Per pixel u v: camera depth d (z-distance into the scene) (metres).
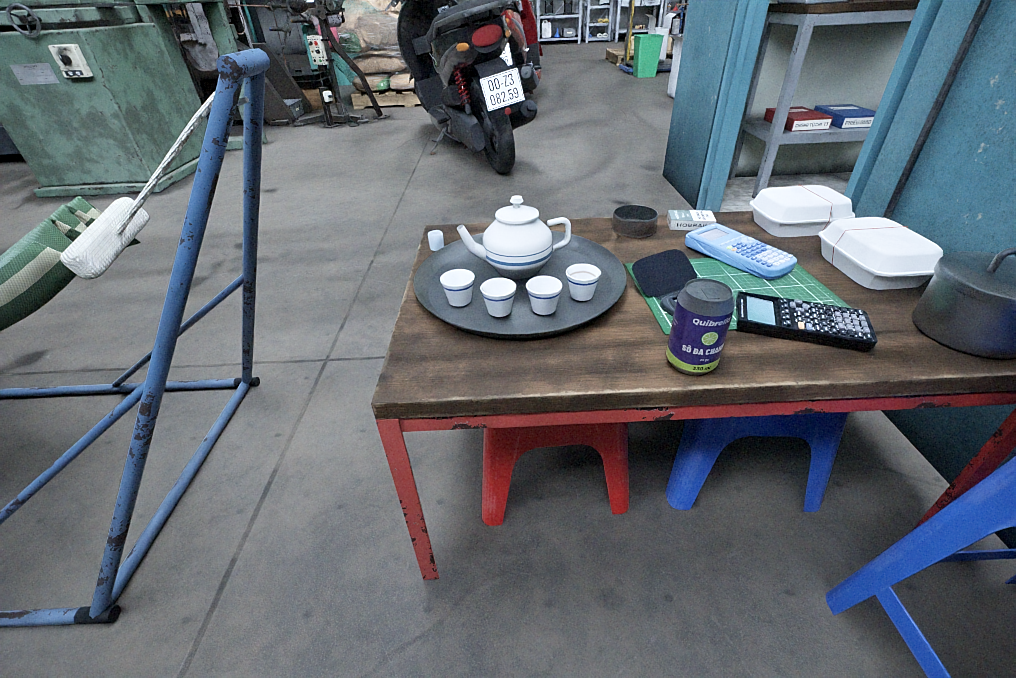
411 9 2.924
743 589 0.814
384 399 0.588
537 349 0.659
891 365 0.604
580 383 0.598
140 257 2.002
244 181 0.752
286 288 1.737
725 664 0.725
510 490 0.994
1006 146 0.828
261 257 1.958
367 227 2.176
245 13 9.465
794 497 0.956
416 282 0.783
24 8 2.173
